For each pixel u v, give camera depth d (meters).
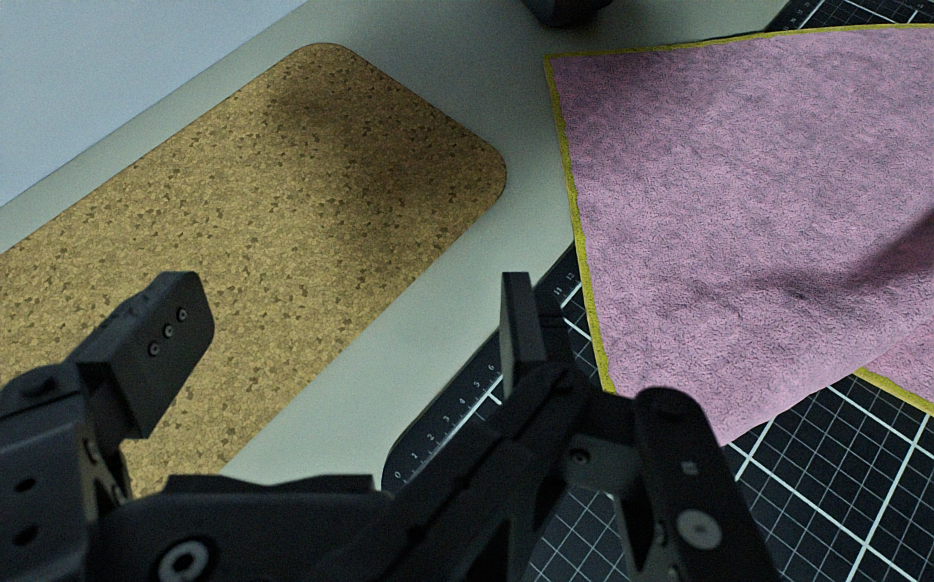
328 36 0.322
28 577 0.058
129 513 0.071
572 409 0.087
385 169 0.274
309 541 0.068
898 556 0.197
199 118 0.289
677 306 0.235
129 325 0.107
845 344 0.216
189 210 0.263
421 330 0.239
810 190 0.266
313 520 0.071
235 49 0.318
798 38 0.314
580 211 0.261
